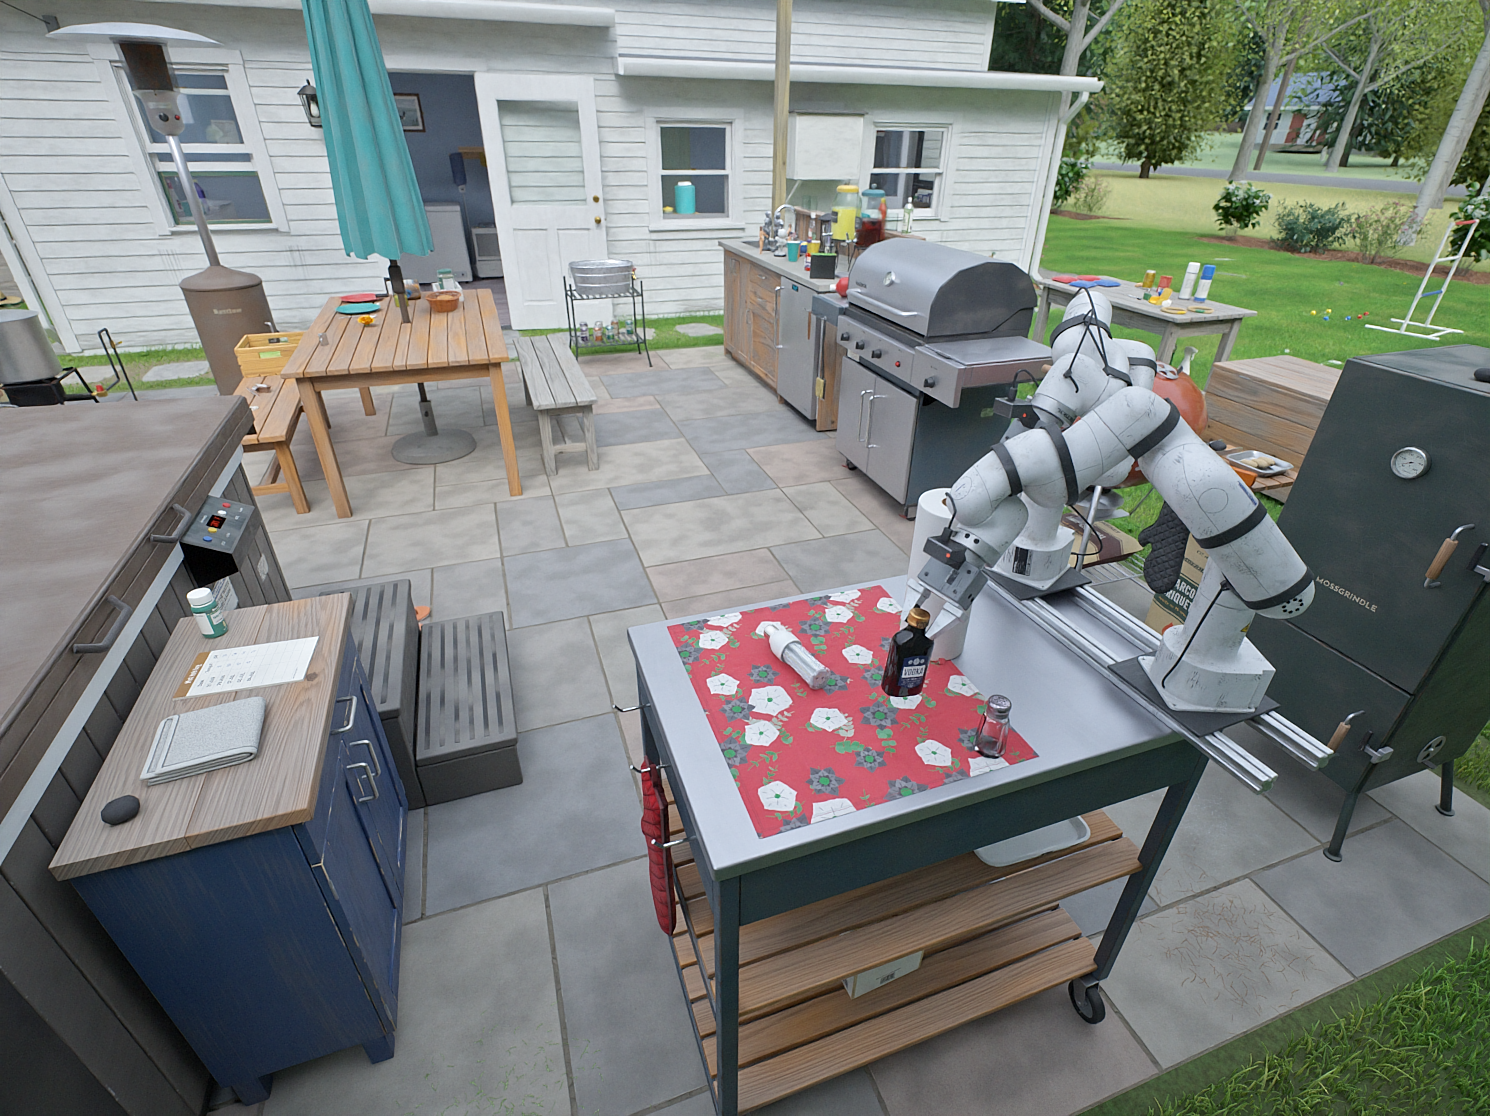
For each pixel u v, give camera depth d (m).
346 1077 1.515
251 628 1.539
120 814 1.100
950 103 7.338
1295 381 3.801
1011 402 1.143
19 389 4.344
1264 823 2.107
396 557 3.313
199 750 1.203
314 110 5.597
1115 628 1.367
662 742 1.229
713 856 0.937
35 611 1.276
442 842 2.011
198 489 1.816
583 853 1.987
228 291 4.650
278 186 5.867
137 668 1.443
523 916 1.827
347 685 1.580
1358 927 1.833
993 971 1.724
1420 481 1.675
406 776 2.034
